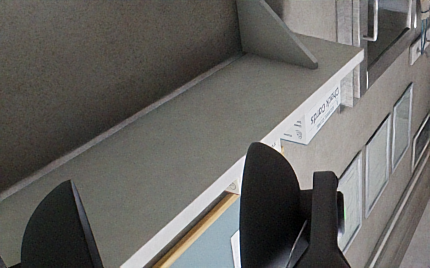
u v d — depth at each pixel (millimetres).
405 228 2351
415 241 2341
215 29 805
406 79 2022
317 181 121
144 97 686
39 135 549
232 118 685
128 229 488
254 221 105
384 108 1800
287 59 856
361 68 1354
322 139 1308
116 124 648
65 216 94
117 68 633
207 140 634
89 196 525
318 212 111
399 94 1962
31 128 538
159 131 643
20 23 507
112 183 546
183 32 735
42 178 544
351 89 1380
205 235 867
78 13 567
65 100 571
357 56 921
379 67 1503
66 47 560
